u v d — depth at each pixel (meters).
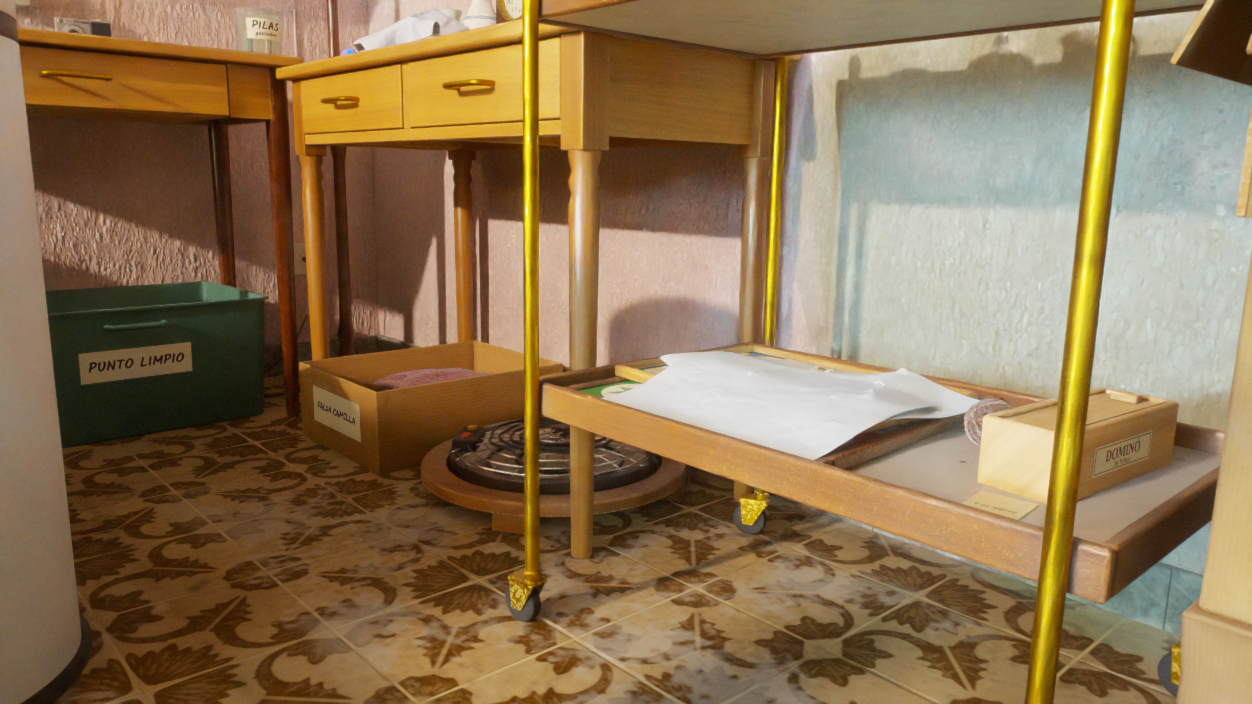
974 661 0.993
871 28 0.987
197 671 0.946
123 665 0.955
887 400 0.877
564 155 1.821
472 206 2.094
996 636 1.049
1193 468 0.814
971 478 0.776
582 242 1.153
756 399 0.911
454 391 1.652
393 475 1.574
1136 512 0.701
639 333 1.714
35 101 1.535
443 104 1.344
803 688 0.934
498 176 2.002
